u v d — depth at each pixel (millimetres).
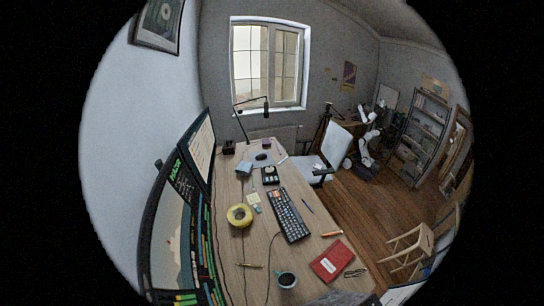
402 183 1451
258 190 742
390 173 1735
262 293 237
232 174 852
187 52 571
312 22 921
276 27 991
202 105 1172
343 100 1907
